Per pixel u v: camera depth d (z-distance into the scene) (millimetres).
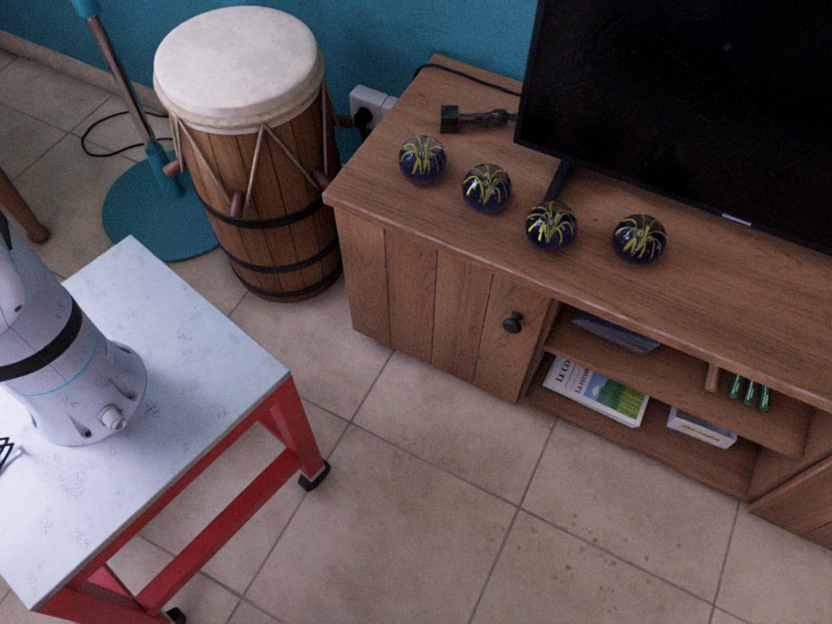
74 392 756
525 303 1019
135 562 1220
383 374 1438
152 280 963
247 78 1061
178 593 1191
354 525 1260
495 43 1172
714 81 793
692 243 983
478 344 1196
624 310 916
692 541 1248
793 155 819
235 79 1059
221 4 1430
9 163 1779
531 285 954
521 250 973
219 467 1320
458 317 1154
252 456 1334
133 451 820
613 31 805
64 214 1682
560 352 1143
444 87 1173
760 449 1247
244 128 1069
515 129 1007
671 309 918
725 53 760
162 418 844
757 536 1254
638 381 1111
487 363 1238
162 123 1870
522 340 1111
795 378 860
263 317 1516
